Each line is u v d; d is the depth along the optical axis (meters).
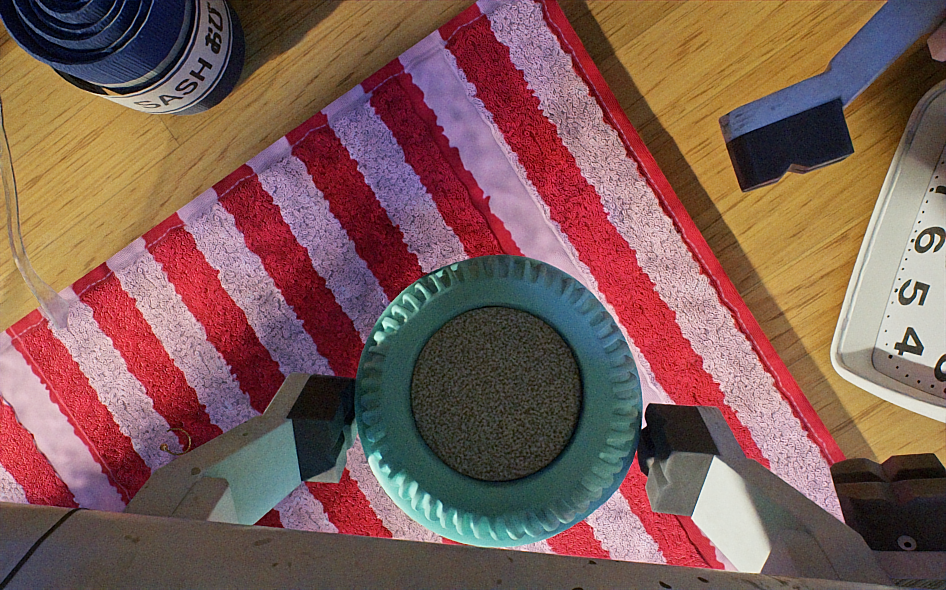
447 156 0.225
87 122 0.235
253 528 0.071
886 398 0.186
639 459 0.119
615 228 0.223
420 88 0.223
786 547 0.080
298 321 0.235
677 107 0.222
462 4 0.223
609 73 0.222
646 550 0.236
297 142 0.227
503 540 0.109
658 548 0.235
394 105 0.224
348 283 0.232
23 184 0.239
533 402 0.098
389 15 0.225
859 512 0.091
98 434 0.244
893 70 0.217
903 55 0.216
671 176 0.225
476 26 0.219
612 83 0.223
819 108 0.086
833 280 0.225
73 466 0.246
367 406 0.108
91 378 0.242
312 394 0.109
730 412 0.228
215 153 0.234
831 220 0.223
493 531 0.093
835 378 0.229
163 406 0.241
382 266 0.230
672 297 0.225
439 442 0.098
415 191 0.227
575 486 0.091
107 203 0.238
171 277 0.236
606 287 0.226
